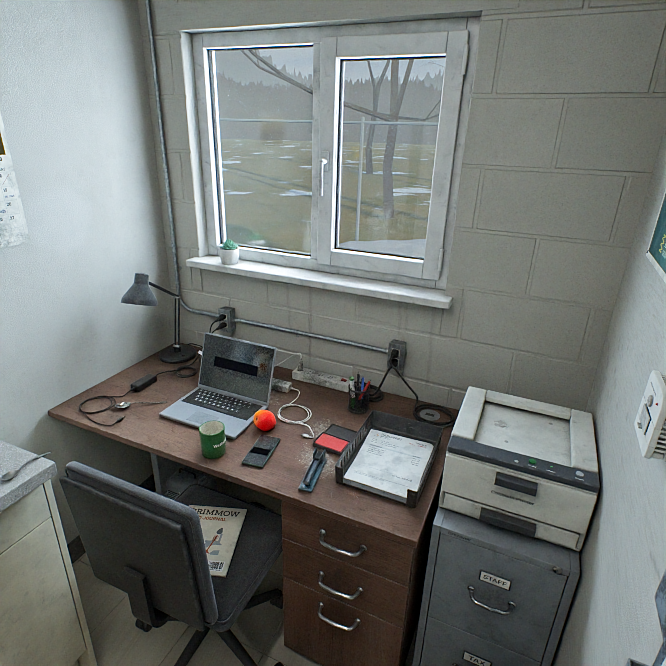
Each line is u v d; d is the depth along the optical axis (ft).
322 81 5.487
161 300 7.295
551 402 5.553
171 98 6.235
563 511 3.937
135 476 7.492
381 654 4.864
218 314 6.995
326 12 5.074
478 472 4.143
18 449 4.242
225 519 5.384
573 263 4.940
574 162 4.626
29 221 5.204
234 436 5.285
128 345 6.849
